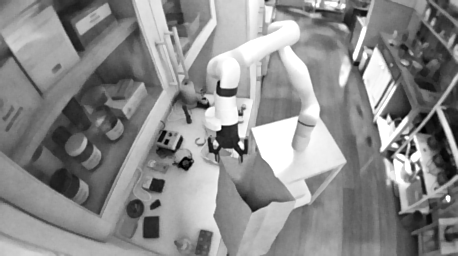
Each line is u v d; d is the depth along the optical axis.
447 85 1.384
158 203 1.042
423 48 1.752
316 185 1.915
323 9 3.959
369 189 1.817
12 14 0.340
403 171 1.700
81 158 0.511
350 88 2.696
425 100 1.387
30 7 0.252
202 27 1.017
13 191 0.207
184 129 1.352
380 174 1.896
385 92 2.023
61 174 0.424
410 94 1.541
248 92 1.440
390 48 1.893
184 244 0.871
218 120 0.643
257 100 2.193
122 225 0.971
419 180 1.469
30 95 0.290
